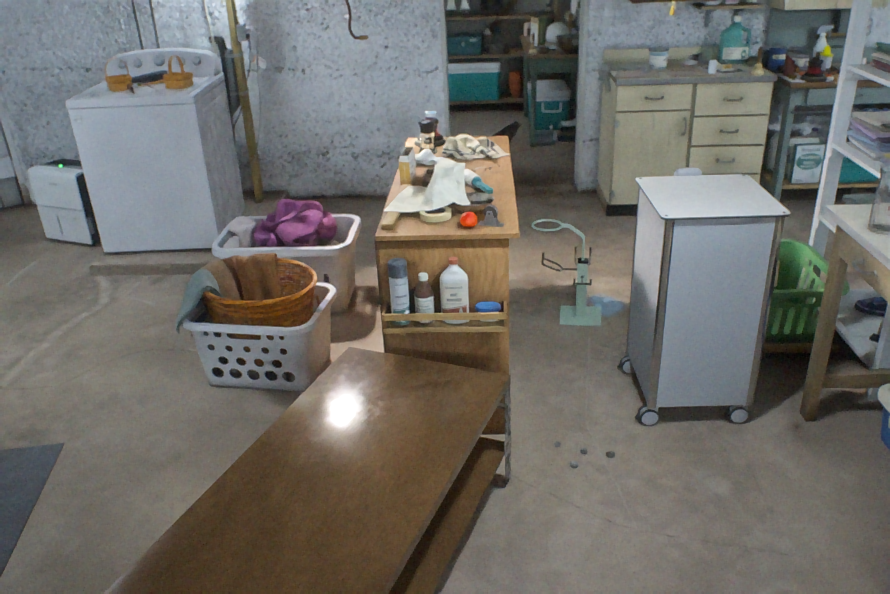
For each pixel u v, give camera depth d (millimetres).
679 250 2656
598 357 3460
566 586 2286
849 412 3018
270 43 5125
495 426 2953
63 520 2614
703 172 4829
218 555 1849
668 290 2724
